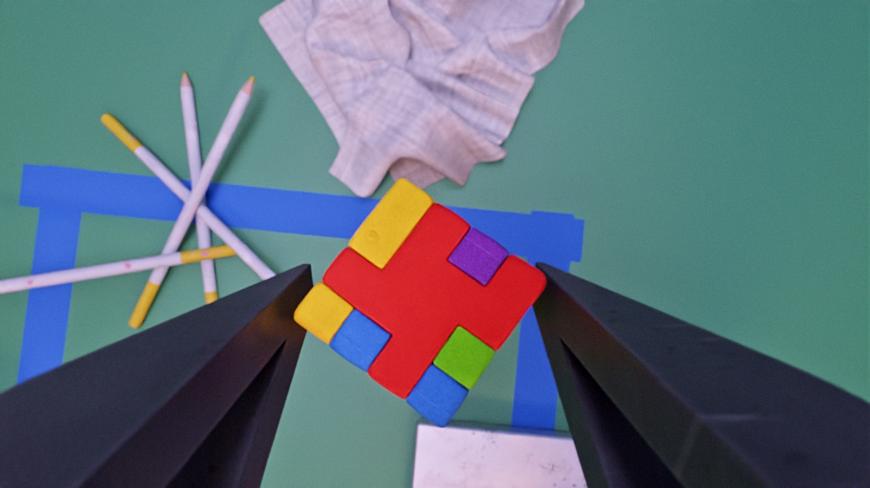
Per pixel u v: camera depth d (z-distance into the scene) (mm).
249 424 95
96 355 75
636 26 435
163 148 439
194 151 431
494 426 423
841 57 432
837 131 430
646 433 74
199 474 89
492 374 430
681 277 430
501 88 426
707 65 433
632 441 93
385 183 436
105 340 436
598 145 433
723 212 430
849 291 427
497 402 430
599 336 87
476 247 103
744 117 432
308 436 432
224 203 437
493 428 418
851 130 430
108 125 432
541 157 434
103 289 437
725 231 430
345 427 431
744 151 431
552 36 415
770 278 429
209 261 429
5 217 440
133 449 59
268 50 440
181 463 69
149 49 441
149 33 442
